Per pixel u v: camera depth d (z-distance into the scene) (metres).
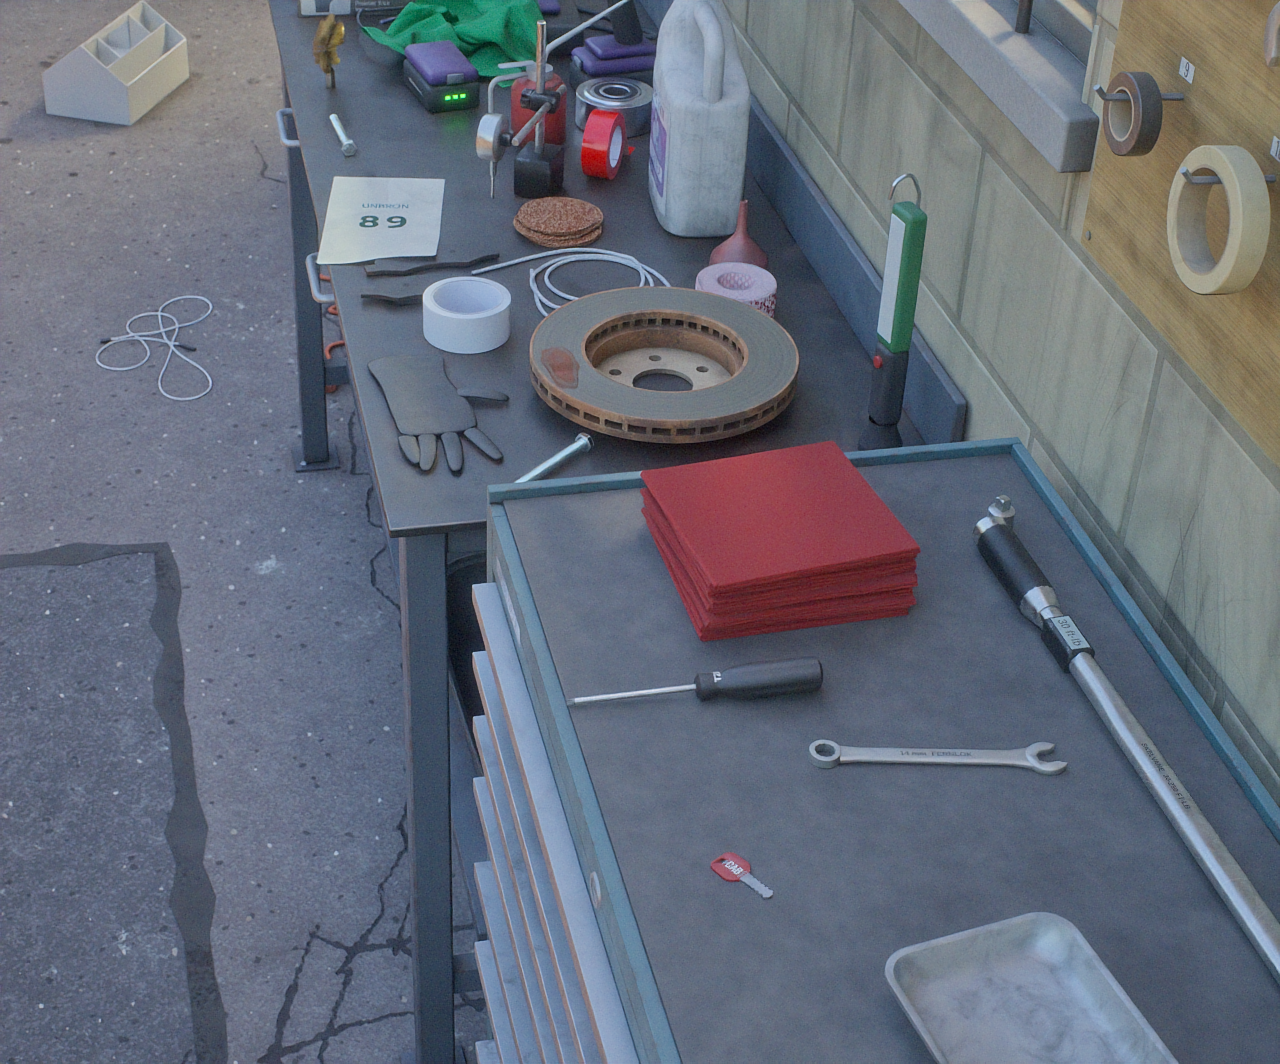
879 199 2.306
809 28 2.487
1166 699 1.588
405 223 2.556
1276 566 1.529
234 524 3.529
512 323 2.360
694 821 1.448
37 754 3.014
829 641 1.629
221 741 3.061
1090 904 1.397
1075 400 1.849
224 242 4.401
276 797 2.965
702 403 2.137
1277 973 1.330
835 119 2.428
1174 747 1.540
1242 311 1.508
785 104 2.616
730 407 2.133
